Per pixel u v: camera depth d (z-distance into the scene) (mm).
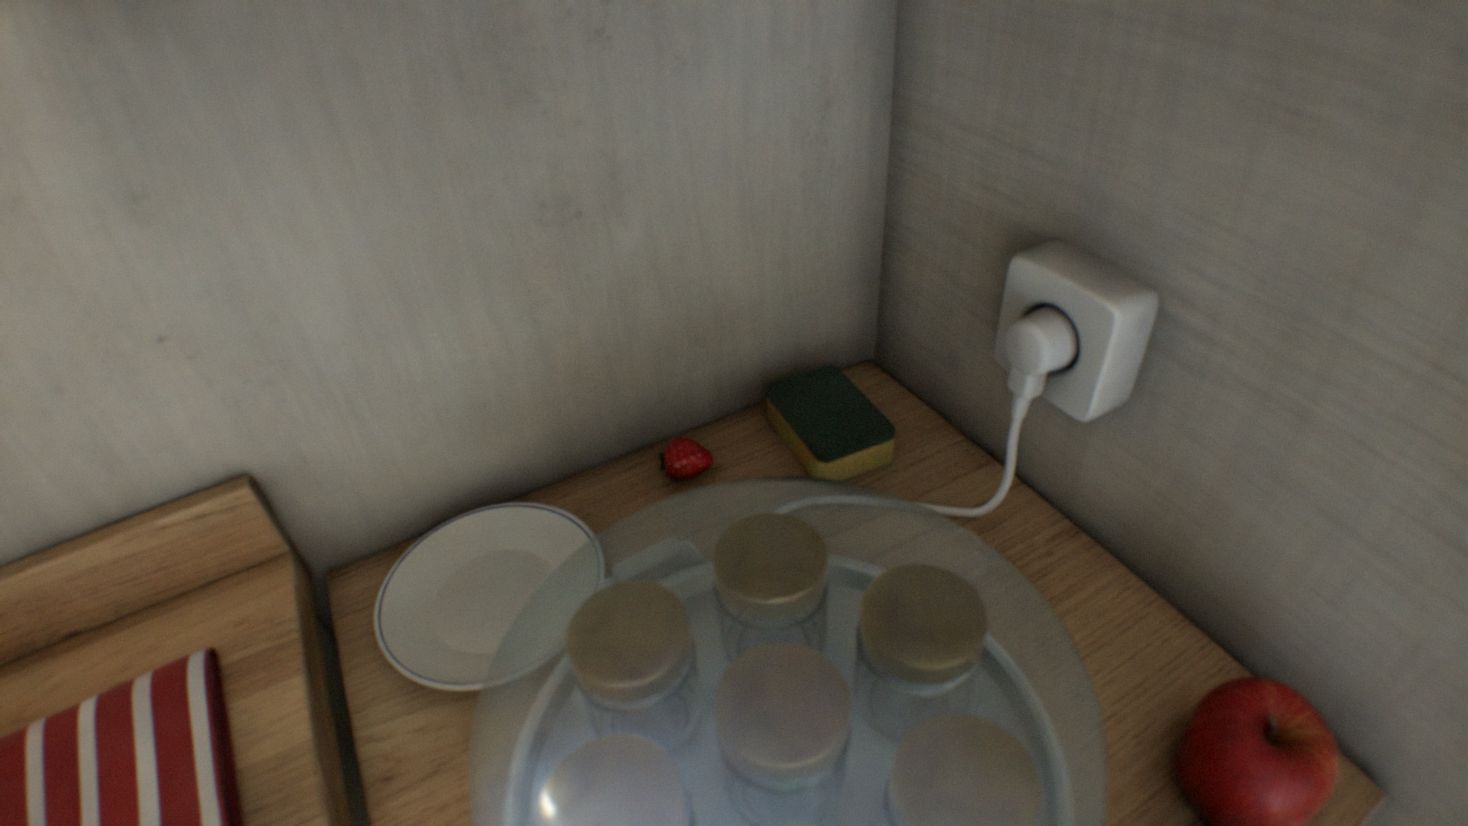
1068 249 435
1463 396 274
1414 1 239
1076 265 420
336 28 351
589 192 464
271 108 356
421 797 388
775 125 502
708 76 460
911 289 594
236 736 375
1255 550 393
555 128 433
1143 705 403
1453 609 300
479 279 460
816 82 499
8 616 396
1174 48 338
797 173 531
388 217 414
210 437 428
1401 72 254
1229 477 395
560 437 556
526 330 495
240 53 336
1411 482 305
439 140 405
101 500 412
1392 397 302
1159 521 450
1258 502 383
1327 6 270
